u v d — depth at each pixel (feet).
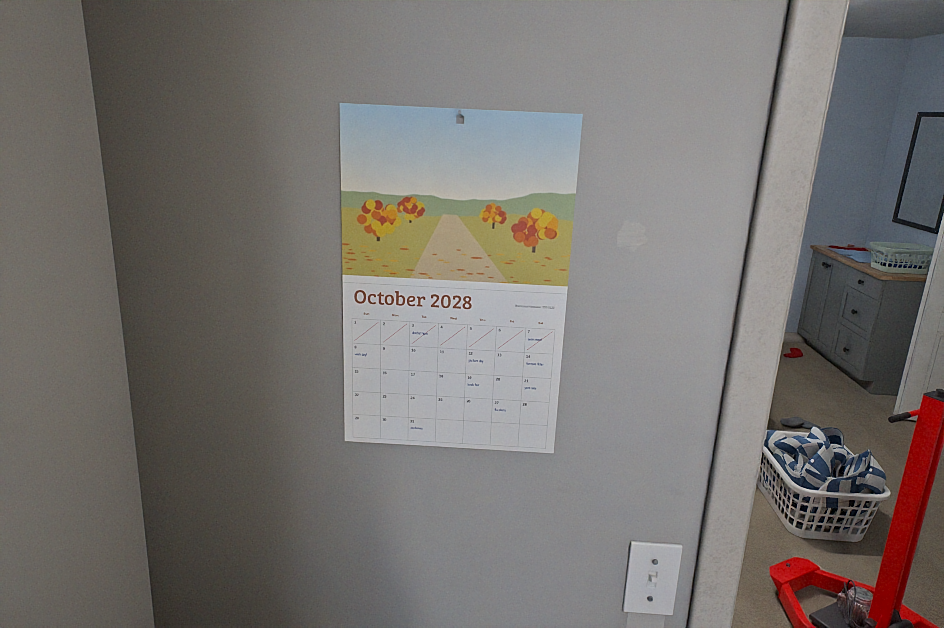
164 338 2.847
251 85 2.534
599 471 2.942
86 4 2.479
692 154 2.538
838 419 14.289
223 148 2.606
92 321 2.632
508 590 3.141
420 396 2.863
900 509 7.572
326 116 2.555
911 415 7.228
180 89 2.550
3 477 2.208
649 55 2.445
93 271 2.622
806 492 9.805
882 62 16.907
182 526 3.114
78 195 2.507
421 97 2.520
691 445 2.887
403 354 2.811
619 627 3.174
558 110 2.513
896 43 16.773
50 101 2.334
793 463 10.455
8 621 2.278
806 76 2.407
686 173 2.559
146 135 2.605
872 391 15.670
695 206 2.594
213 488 3.049
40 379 2.354
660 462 2.917
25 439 2.298
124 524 2.952
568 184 2.581
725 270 2.661
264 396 2.906
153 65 2.529
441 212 2.633
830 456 10.337
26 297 2.263
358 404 2.886
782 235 2.576
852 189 17.817
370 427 2.915
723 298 2.694
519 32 2.441
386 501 3.032
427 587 3.156
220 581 3.194
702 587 3.033
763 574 9.337
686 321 2.728
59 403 2.463
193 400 2.925
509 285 2.706
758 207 2.547
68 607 2.596
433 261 2.691
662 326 2.739
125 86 2.556
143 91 2.558
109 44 2.515
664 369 2.792
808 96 2.429
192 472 3.029
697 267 2.662
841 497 9.767
